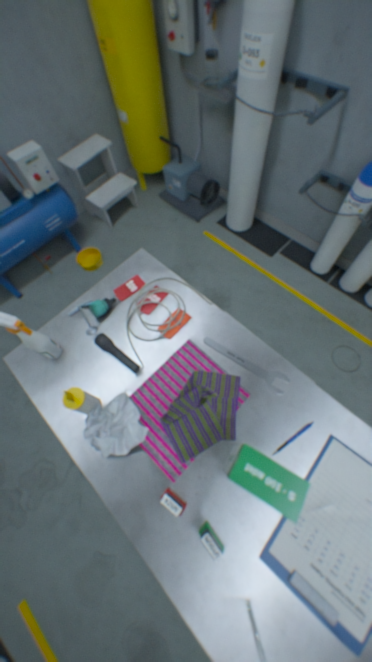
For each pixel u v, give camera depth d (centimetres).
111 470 65.3
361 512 57.6
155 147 208.6
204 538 52.4
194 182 209.6
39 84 166.2
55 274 210.6
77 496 141.6
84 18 162.8
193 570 55.8
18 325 59.7
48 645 117.0
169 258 209.4
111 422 69.1
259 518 58.9
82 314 84.3
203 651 113.0
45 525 136.9
